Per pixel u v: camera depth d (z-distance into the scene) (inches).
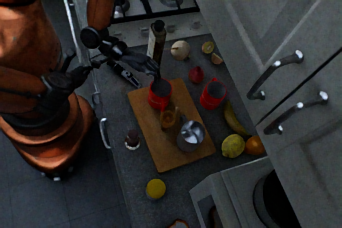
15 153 70.73
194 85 44.79
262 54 20.93
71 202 68.03
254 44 21.70
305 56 16.70
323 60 15.54
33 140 53.45
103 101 41.23
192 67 46.17
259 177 28.79
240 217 26.83
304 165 19.05
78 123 59.67
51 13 90.19
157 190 34.74
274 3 18.21
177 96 42.49
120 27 47.00
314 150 18.12
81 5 47.96
